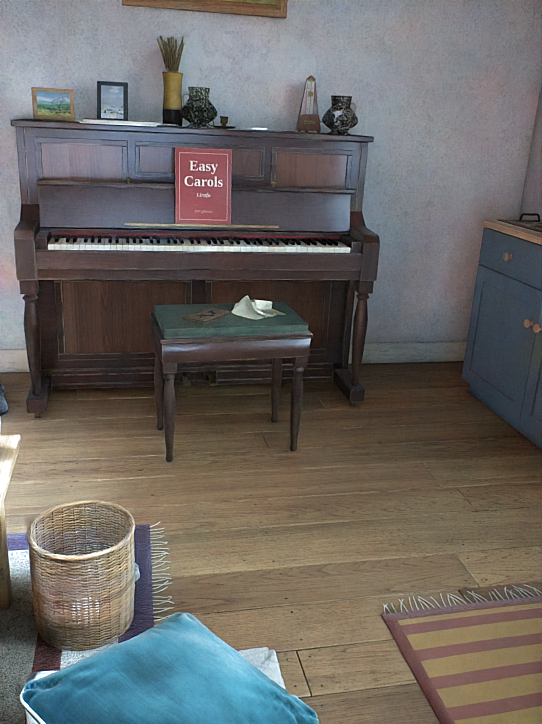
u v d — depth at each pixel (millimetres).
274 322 2543
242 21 3079
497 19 3301
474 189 3567
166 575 1955
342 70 3236
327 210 3007
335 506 2348
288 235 2997
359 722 1508
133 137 2811
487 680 1633
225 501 2347
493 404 3208
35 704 1157
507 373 3008
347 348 3321
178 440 2765
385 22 3202
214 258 2776
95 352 3103
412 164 3455
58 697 1155
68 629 1633
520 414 2902
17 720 1463
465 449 2813
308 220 2997
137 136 2813
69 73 3011
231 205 2919
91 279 2721
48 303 2990
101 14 2960
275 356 2544
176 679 1212
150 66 3065
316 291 3218
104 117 2966
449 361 3860
